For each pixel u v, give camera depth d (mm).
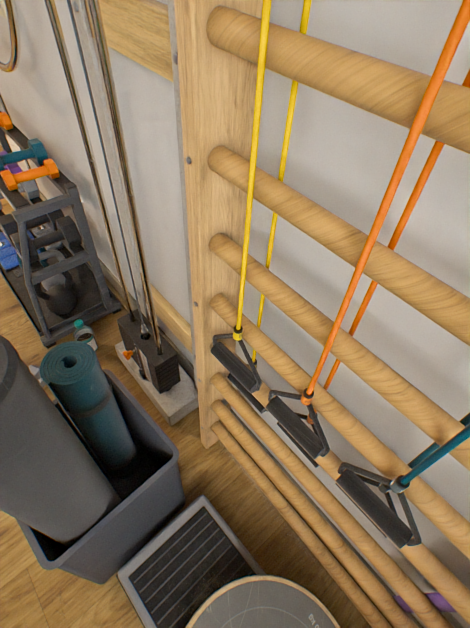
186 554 947
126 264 1426
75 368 756
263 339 650
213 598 796
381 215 316
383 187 442
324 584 1042
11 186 1163
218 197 556
